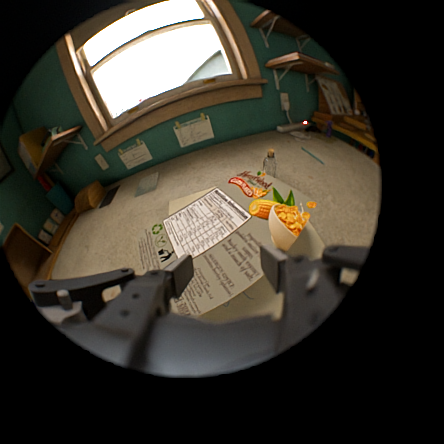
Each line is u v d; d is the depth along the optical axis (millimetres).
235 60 341
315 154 261
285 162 305
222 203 202
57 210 618
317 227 128
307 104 385
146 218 342
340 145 208
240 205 184
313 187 191
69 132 372
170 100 430
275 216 140
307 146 312
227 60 358
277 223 131
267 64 278
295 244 136
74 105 366
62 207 645
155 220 323
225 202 201
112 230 347
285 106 422
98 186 600
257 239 129
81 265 243
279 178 270
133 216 370
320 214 139
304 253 113
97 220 434
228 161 429
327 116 282
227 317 93
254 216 157
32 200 406
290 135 425
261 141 468
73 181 712
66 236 446
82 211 555
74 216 594
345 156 164
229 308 105
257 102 453
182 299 98
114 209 452
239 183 224
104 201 558
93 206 522
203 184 375
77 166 631
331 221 111
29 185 390
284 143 390
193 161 528
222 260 126
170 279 50
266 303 87
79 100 350
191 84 461
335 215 111
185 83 456
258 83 358
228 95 434
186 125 548
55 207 651
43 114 300
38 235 357
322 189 171
